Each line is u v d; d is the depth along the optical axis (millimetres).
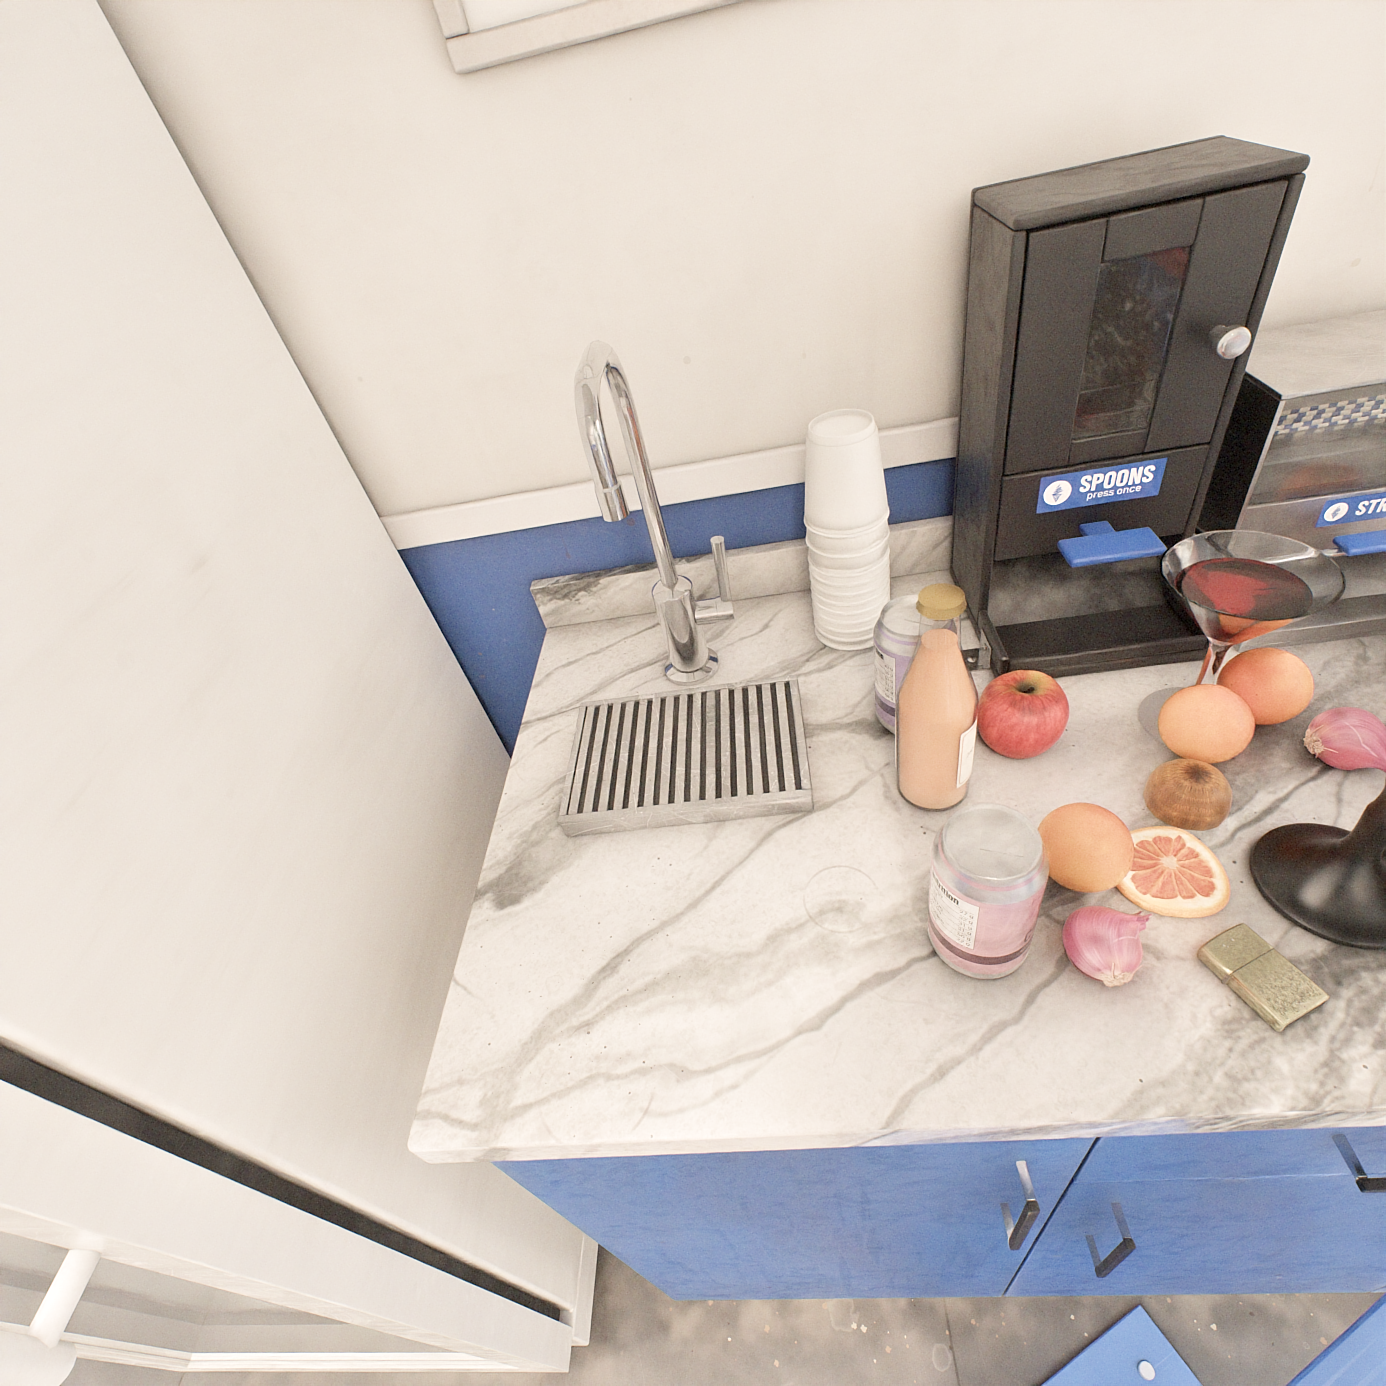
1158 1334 971
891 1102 442
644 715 701
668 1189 608
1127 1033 445
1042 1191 596
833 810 607
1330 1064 414
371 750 716
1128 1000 458
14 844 387
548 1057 501
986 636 688
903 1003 483
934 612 467
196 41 535
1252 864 502
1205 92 547
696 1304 1094
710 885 577
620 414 583
